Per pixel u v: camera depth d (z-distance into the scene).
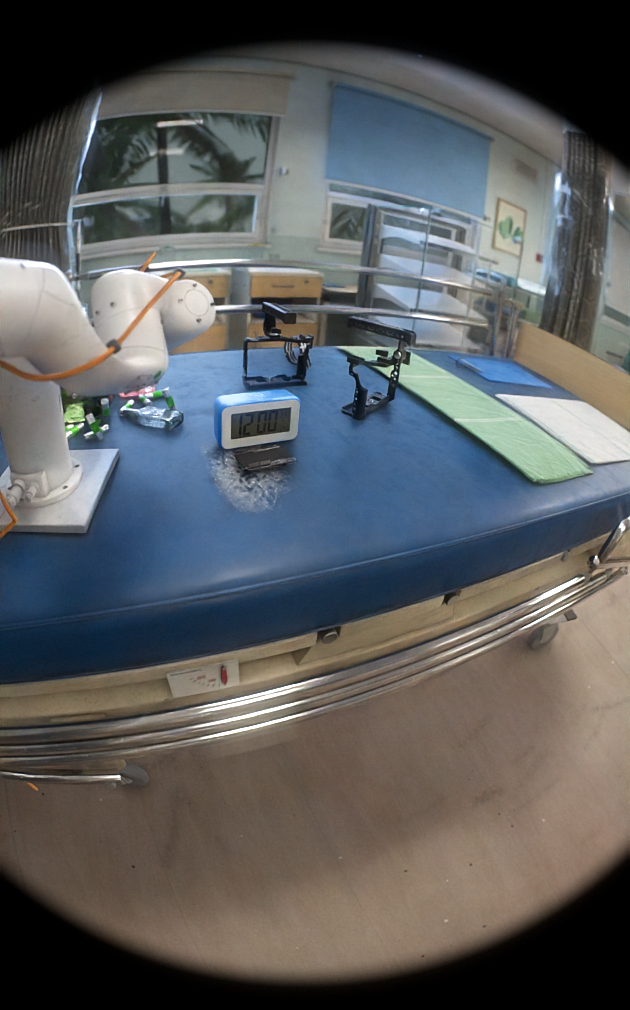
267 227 2.568
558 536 0.673
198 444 0.695
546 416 0.994
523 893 0.604
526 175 2.709
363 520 0.569
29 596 0.402
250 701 0.488
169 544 0.501
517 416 0.939
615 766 0.880
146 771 0.886
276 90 1.785
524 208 2.965
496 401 1.004
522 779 0.907
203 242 2.506
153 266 0.982
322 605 0.516
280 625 0.510
